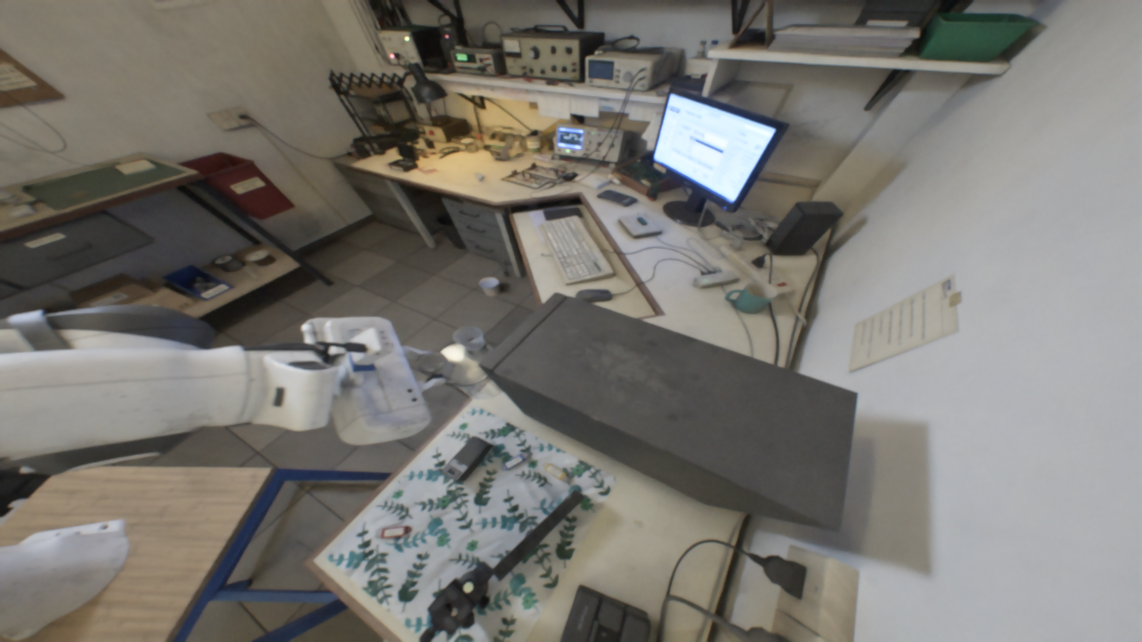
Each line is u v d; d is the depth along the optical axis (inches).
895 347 19.43
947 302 17.66
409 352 16.36
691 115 37.81
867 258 30.92
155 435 9.10
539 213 56.03
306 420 9.91
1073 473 9.18
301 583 40.62
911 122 38.25
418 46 54.21
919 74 34.83
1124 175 12.77
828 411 13.38
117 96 52.72
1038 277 13.62
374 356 11.99
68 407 7.47
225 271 69.90
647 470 20.61
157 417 8.59
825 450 12.32
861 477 16.16
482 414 27.49
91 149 53.27
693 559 20.49
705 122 36.50
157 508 24.28
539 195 53.99
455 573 20.26
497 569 18.65
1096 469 8.81
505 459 24.91
